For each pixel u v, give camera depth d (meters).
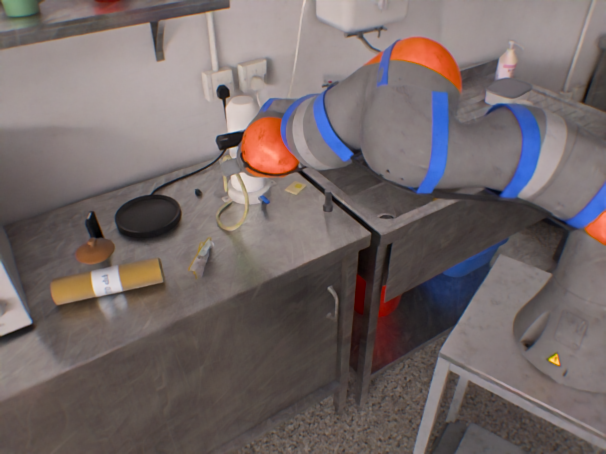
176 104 1.529
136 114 1.476
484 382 0.985
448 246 1.609
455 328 1.062
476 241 1.698
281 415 1.711
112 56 1.354
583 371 0.924
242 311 1.331
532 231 2.788
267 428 1.677
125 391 1.214
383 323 2.024
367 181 2.010
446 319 2.036
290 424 1.900
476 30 2.089
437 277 2.227
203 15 1.431
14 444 1.107
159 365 1.264
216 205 1.475
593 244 0.880
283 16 1.570
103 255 1.121
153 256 1.301
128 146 1.515
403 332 1.986
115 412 1.233
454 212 1.507
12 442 1.101
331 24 1.560
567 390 0.941
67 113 1.367
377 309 1.604
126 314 1.146
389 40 1.859
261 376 1.543
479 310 1.100
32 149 1.366
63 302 1.151
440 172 0.707
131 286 1.181
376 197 1.990
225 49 1.522
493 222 1.693
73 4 1.133
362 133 0.736
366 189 2.029
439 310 2.075
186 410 1.425
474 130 0.714
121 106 1.439
